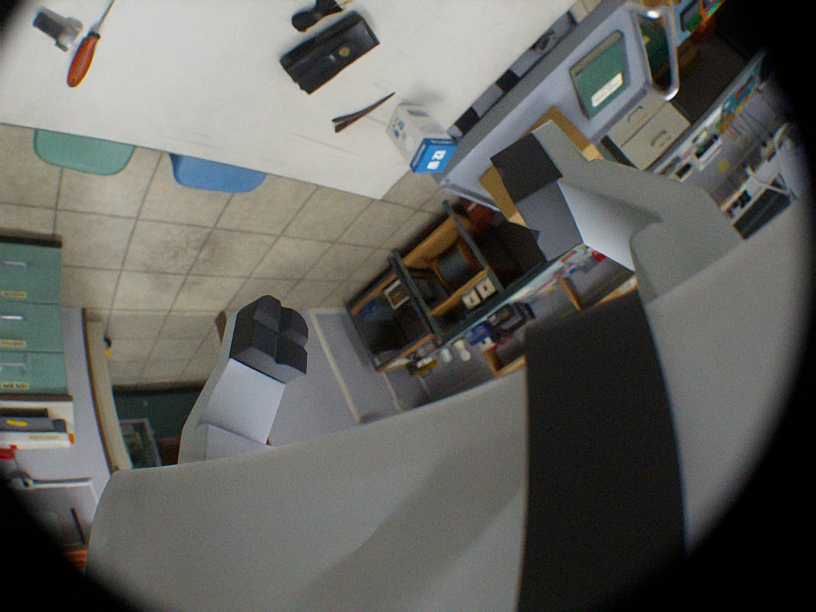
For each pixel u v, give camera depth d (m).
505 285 2.805
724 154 1.765
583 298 2.457
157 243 1.690
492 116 0.726
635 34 0.642
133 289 1.865
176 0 0.341
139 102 0.428
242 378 0.089
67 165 0.699
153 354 2.548
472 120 1.064
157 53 0.386
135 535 0.056
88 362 1.599
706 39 1.754
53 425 0.978
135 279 1.810
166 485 0.059
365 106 0.628
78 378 1.505
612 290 2.318
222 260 2.041
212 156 0.571
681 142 1.523
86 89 0.365
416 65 0.594
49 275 1.161
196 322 2.450
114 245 1.548
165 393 3.135
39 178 1.054
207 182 0.987
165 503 0.056
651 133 1.648
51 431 0.976
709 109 1.391
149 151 1.274
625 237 0.052
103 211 1.366
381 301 3.033
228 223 1.826
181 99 0.461
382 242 2.650
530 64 1.086
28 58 0.277
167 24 0.362
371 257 2.760
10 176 0.956
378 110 0.648
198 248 1.867
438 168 0.663
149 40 0.366
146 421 2.778
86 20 0.294
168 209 1.559
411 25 0.521
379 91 0.612
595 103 0.789
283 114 0.570
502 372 2.595
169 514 0.053
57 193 1.157
